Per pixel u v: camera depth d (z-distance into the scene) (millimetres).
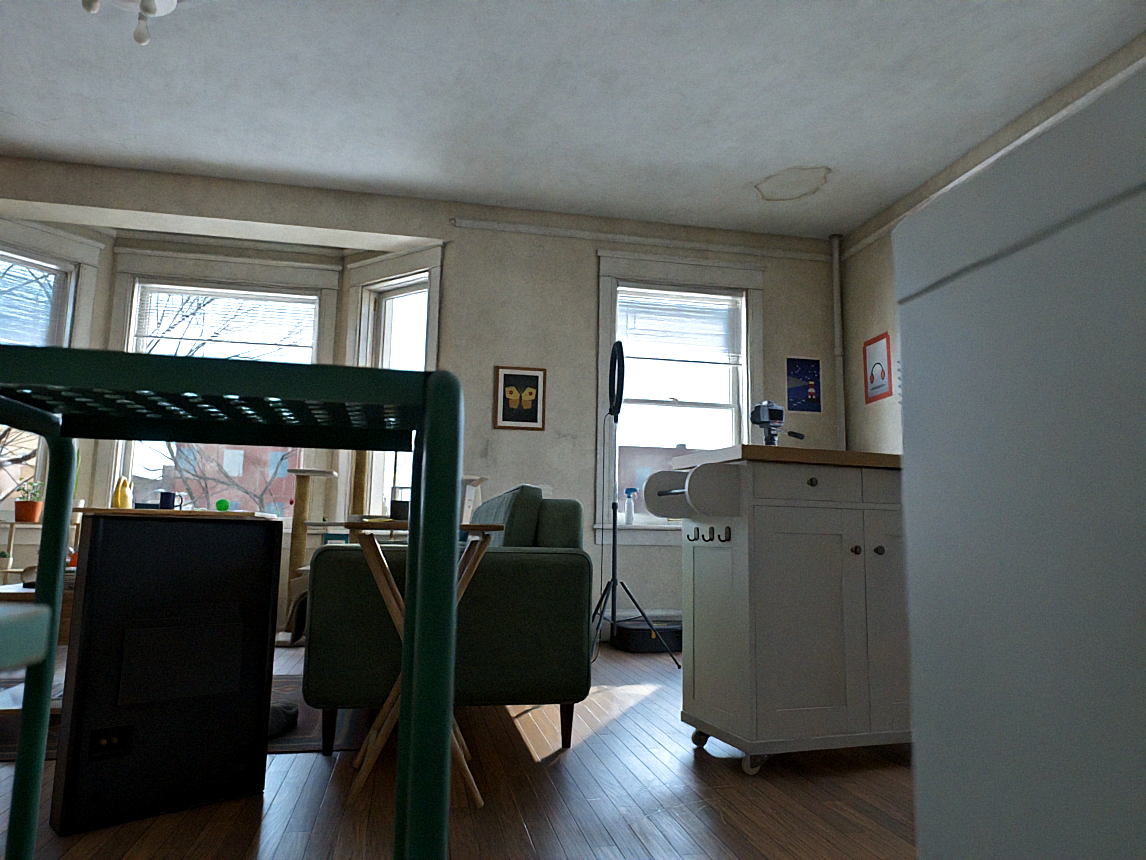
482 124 4041
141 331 5343
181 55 3505
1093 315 236
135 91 3801
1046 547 249
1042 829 246
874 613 2261
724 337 5259
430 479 495
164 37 3380
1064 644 241
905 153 4252
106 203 4564
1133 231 224
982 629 276
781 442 5209
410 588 895
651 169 4495
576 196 4870
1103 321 233
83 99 3881
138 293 5299
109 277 5211
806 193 4764
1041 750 248
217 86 3744
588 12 3164
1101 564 229
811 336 5359
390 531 4628
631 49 3397
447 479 495
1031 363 259
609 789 1968
